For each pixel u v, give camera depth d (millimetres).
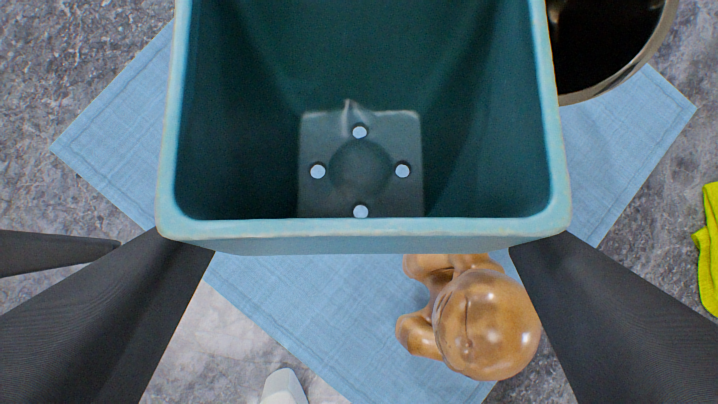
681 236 472
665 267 468
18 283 404
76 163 415
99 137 419
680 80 485
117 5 430
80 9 426
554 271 118
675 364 79
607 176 467
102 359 87
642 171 471
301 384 423
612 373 89
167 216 111
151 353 107
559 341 113
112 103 422
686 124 482
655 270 466
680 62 486
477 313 284
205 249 143
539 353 448
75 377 80
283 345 422
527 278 137
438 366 435
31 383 73
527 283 137
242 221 111
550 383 446
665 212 472
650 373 80
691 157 479
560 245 122
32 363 77
